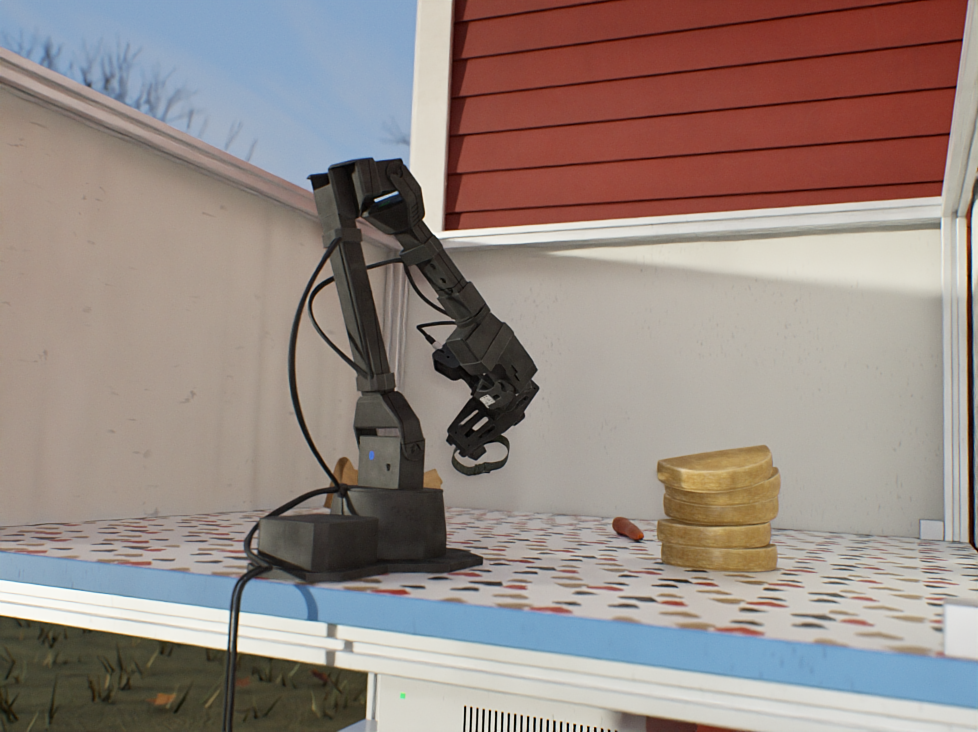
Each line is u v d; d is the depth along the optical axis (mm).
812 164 2060
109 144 1436
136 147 1486
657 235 1931
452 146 2396
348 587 835
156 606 919
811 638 676
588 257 2036
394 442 1021
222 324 1672
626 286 1994
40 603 996
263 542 886
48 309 1335
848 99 2050
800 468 1813
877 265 1790
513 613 754
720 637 685
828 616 778
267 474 1796
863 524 1753
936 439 1722
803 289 1843
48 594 980
